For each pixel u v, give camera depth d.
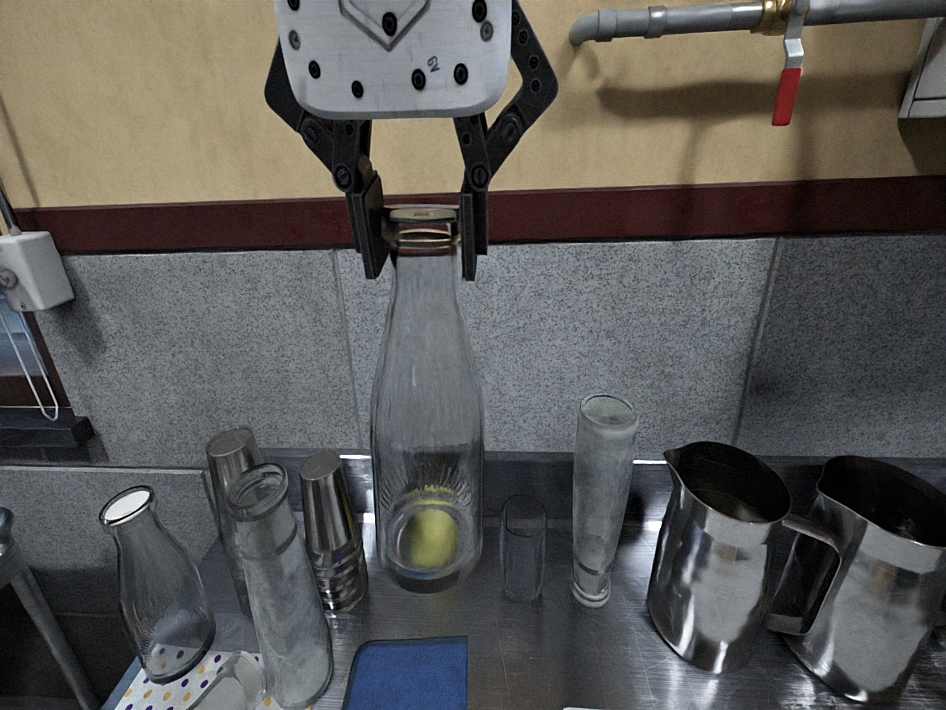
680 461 0.502
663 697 0.458
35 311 0.624
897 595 0.400
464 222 0.207
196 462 0.702
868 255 0.510
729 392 0.586
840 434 0.595
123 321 0.618
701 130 0.481
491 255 0.544
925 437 0.587
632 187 0.500
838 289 0.526
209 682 0.488
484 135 0.208
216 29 0.482
